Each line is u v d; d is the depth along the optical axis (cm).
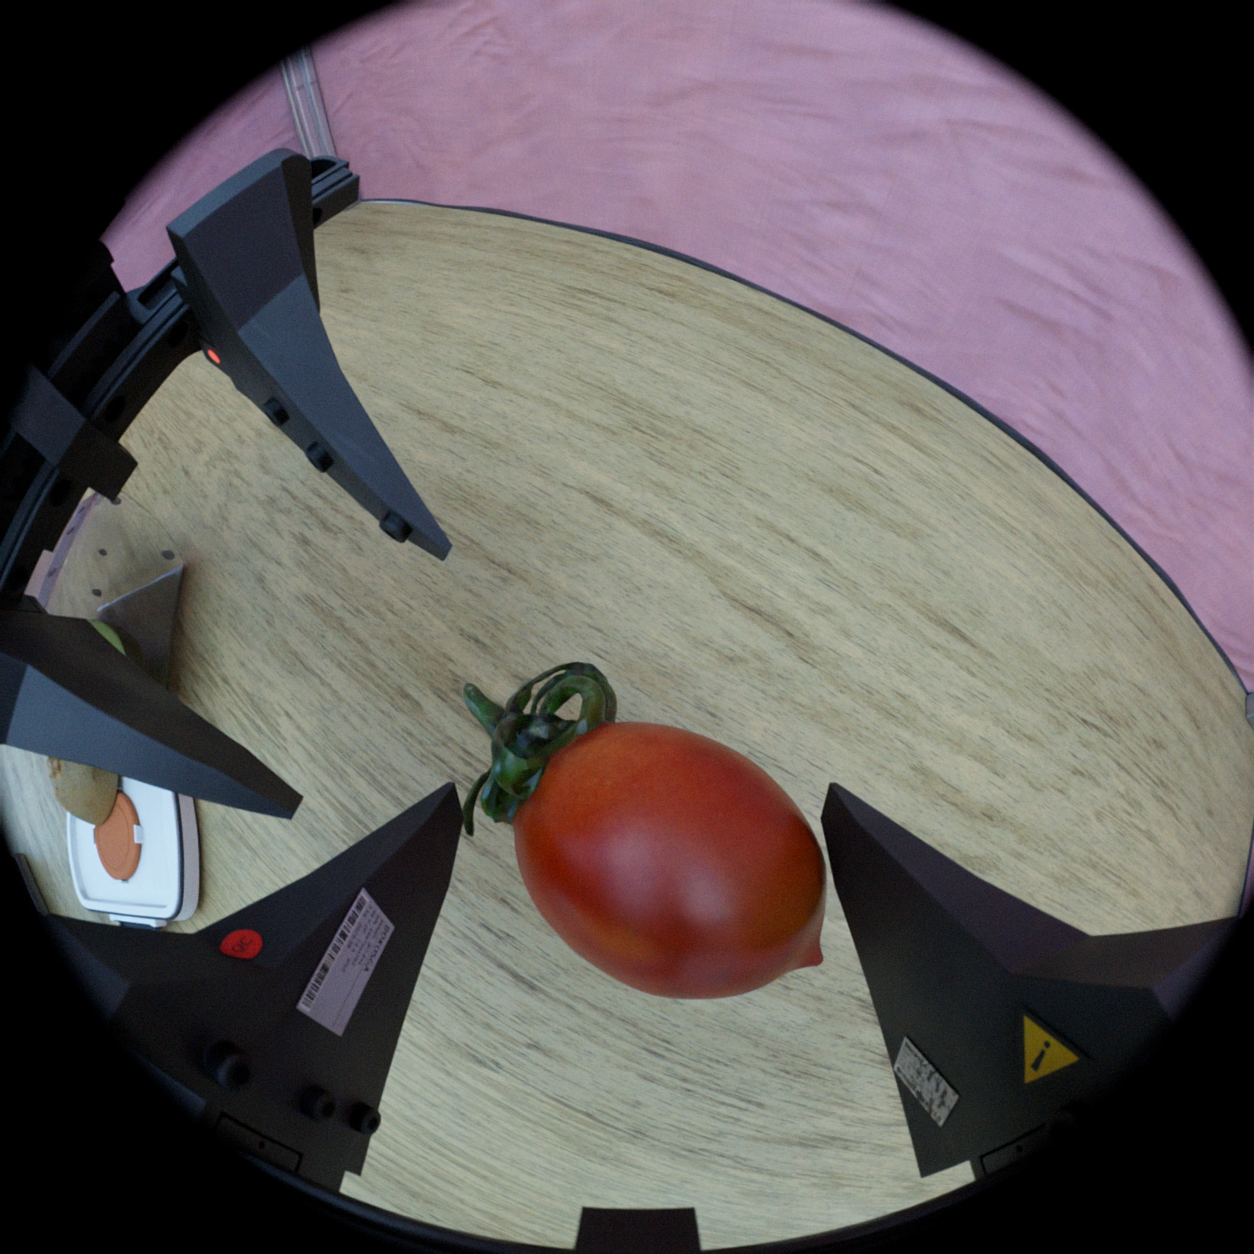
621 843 7.4
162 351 5.5
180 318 5.4
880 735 20.6
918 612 22.9
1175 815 19.0
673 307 30.1
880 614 22.7
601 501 23.9
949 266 21.8
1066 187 12.2
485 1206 11.0
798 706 20.9
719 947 6.8
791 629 22.1
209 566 21.5
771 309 31.0
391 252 33.1
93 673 5.1
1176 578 25.2
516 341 28.0
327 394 6.4
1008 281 20.0
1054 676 22.1
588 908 7.3
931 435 27.6
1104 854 18.4
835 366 29.1
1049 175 12.3
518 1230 10.4
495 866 17.8
